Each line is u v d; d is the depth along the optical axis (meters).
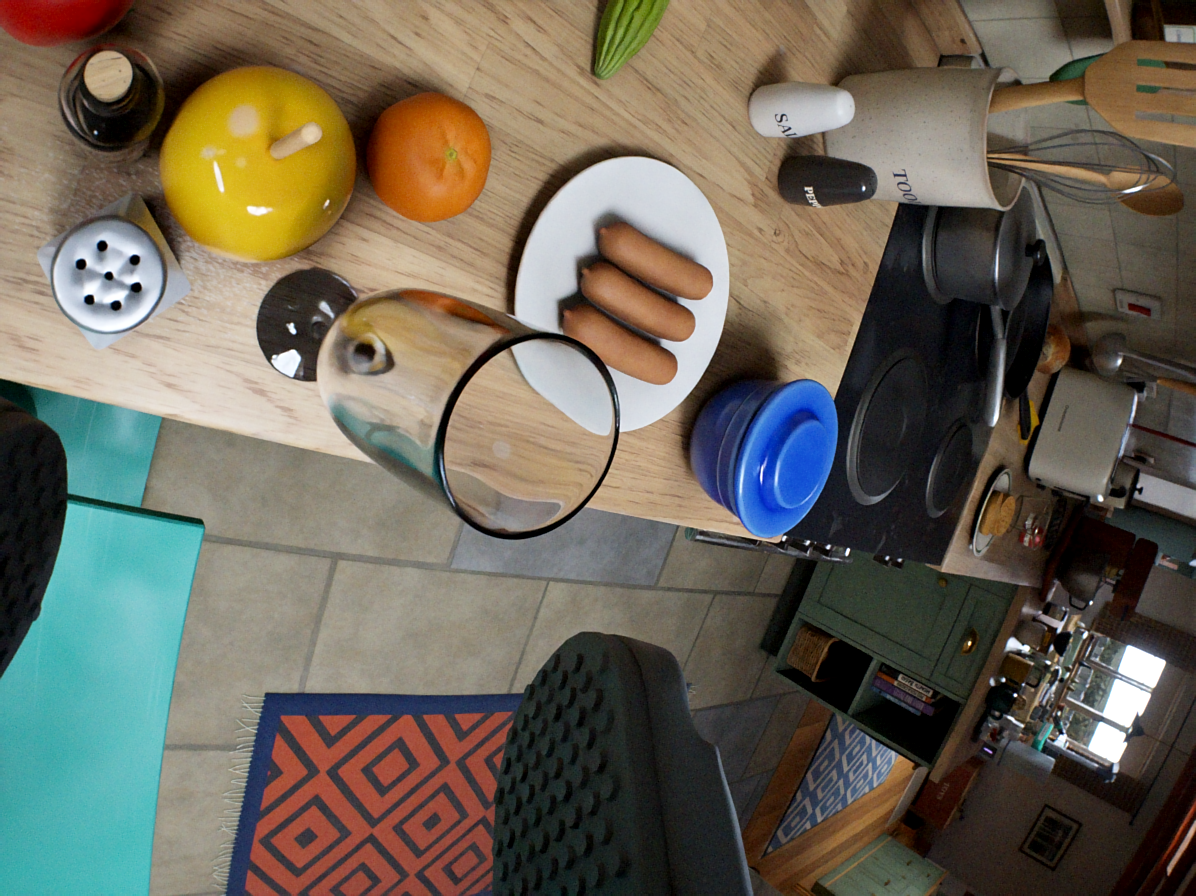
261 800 1.329
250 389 0.300
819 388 0.481
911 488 0.875
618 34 0.343
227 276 0.277
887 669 2.213
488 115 0.335
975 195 0.456
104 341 0.203
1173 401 1.324
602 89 0.375
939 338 0.801
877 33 0.534
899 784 5.421
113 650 0.292
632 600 1.978
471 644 1.622
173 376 0.273
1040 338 0.987
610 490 0.482
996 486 1.146
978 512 1.133
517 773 0.085
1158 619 5.214
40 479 0.060
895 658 2.136
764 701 2.809
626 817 0.059
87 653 0.282
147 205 0.243
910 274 0.701
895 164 0.481
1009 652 1.950
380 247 0.322
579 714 0.076
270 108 0.204
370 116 0.295
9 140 0.194
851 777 4.192
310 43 0.264
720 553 2.206
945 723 2.422
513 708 1.780
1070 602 1.937
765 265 0.521
